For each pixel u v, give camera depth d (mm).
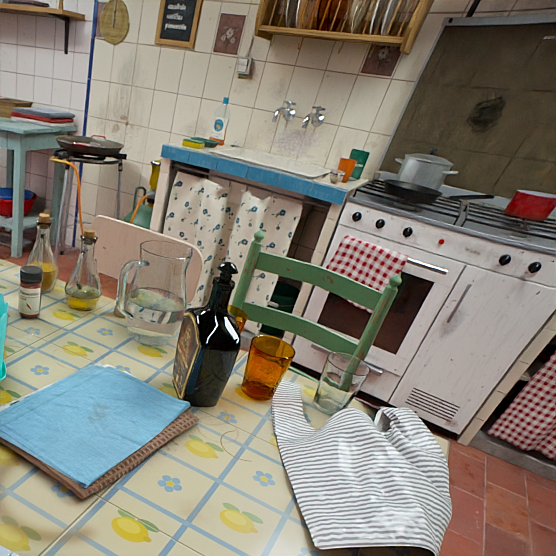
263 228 2273
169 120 2725
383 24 1892
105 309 1050
